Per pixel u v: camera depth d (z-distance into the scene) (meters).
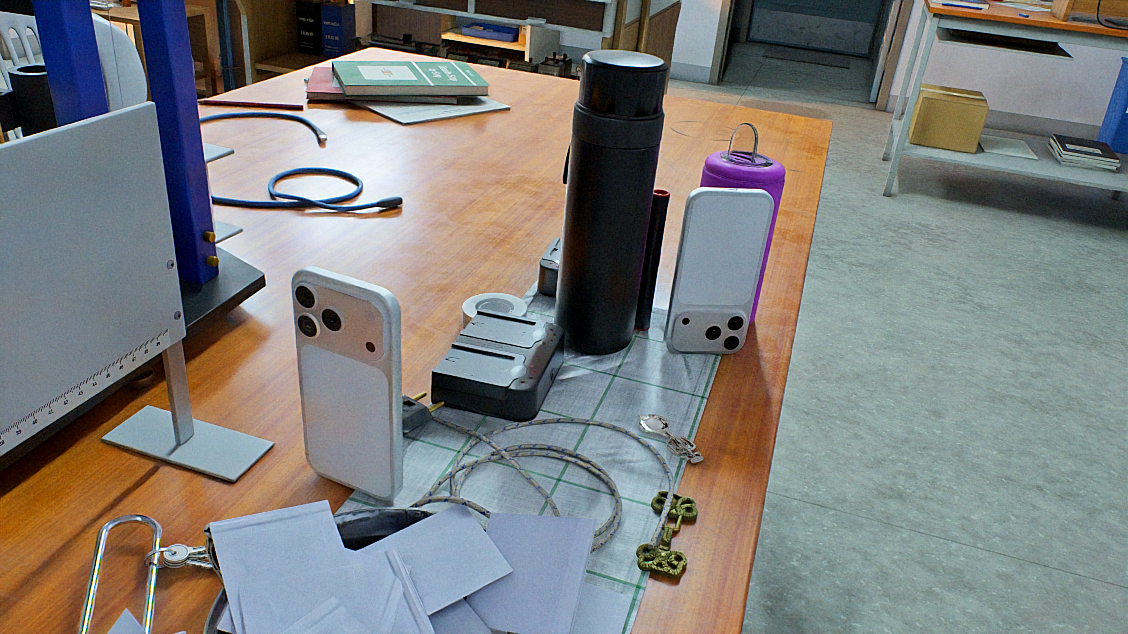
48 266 0.433
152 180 0.488
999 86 4.759
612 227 0.668
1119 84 4.441
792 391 2.161
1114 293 2.893
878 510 1.775
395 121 1.296
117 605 0.457
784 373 0.732
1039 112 4.750
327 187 1.030
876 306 2.644
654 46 3.225
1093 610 1.573
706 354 0.747
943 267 2.968
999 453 1.996
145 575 0.477
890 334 2.485
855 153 4.152
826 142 1.401
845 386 2.205
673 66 5.276
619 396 0.676
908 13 4.746
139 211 0.484
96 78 0.567
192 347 0.689
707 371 0.722
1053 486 1.900
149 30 0.625
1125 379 2.365
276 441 0.591
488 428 0.624
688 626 0.477
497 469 0.583
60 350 0.452
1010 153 3.595
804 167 1.268
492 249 0.909
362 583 0.392
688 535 0.543
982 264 3.023
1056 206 3.682
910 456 1.955
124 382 0.604
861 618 1.508
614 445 0.619
